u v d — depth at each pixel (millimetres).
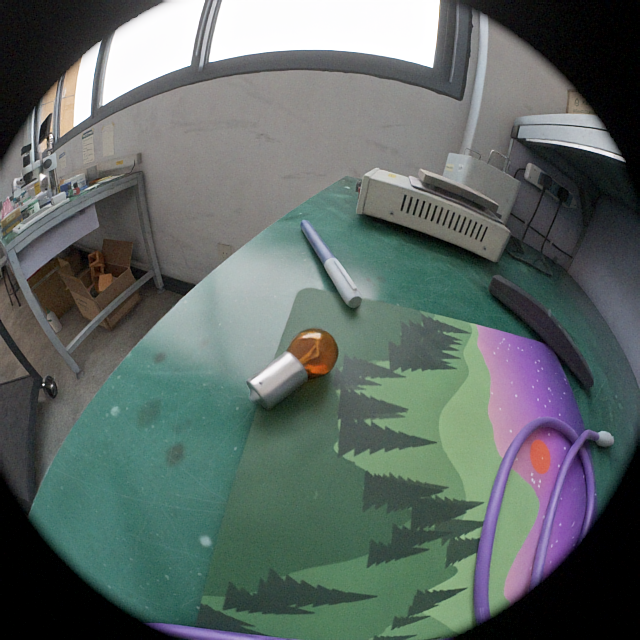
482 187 328
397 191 261
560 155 281
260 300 157
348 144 636
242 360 120
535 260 390
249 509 67
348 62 442
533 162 353
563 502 53
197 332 129
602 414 98
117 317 1087
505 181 301
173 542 51
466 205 245
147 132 721
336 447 91
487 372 129
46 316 931
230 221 945
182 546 51
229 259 190
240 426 95
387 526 66
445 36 281
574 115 104
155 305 1249
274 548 57
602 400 110
